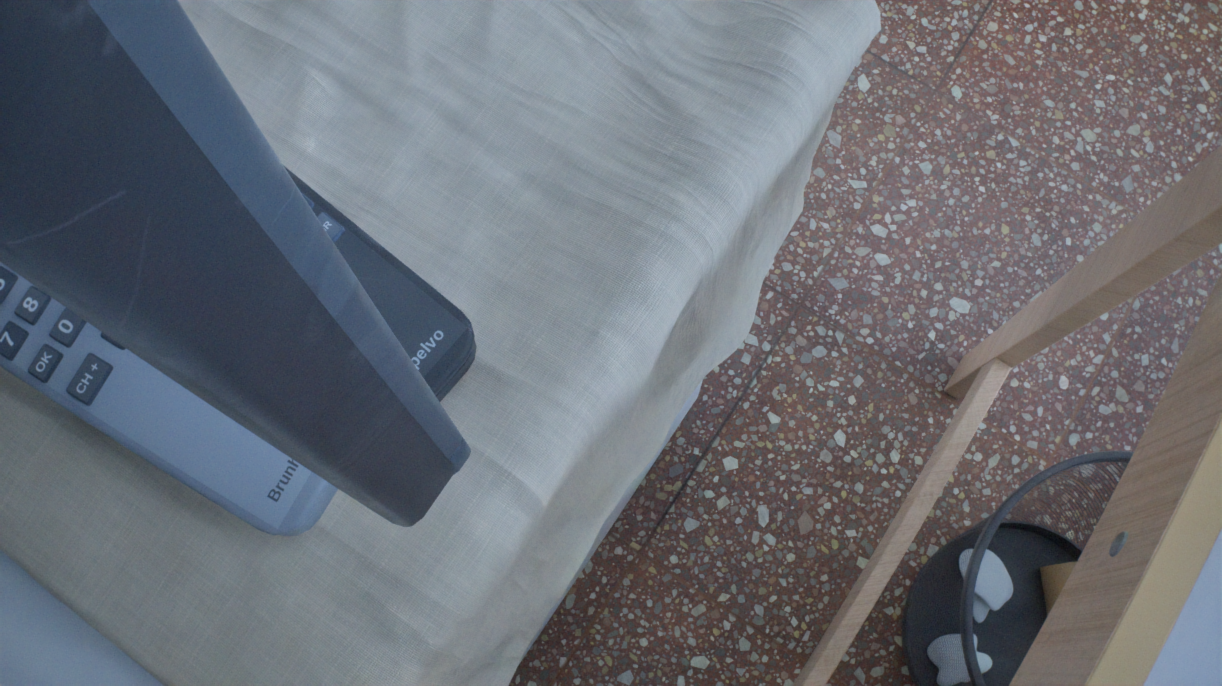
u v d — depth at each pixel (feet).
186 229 0.326
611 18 1.370
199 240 0.336
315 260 0.418
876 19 1.370
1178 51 4.133
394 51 1.358
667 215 1.266
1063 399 3.773
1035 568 3.610
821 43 1.326
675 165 1.290
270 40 1.369
